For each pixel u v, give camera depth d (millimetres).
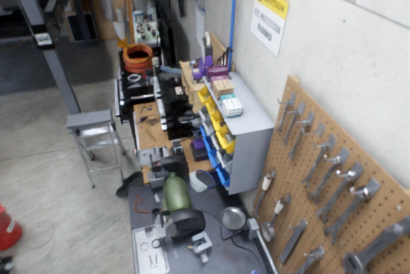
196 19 1914
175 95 1955
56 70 2991
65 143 3381
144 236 1509
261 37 1007
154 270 1373
